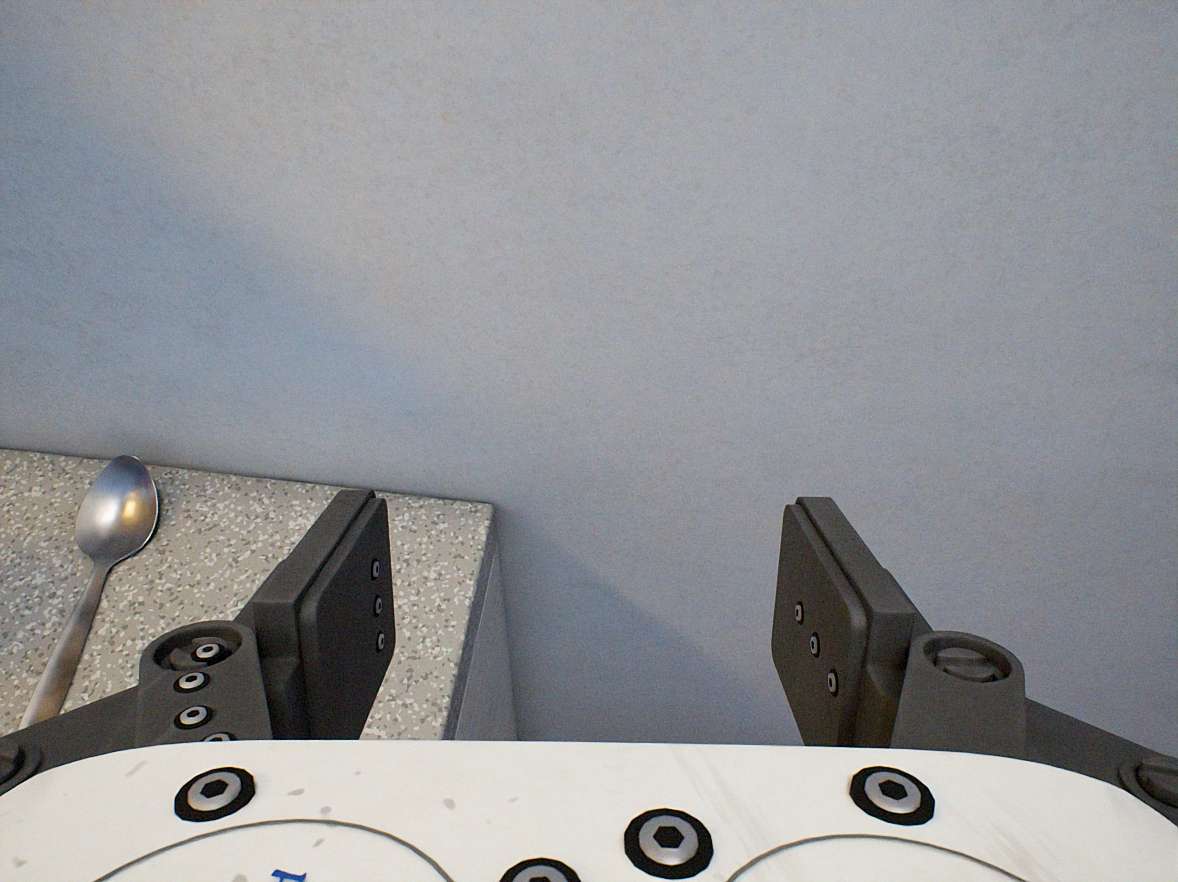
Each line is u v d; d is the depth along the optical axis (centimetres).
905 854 5.6
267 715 8.2
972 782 6.5
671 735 75.8
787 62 26.7
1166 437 38.2
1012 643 55.2
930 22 25.3
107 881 5.3
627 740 78.2
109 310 39.5
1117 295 32.4
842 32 25.8
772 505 45.9
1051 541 45.6
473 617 45.1
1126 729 63.8
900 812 6.0
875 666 10.1
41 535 45.9
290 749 6.8
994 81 26.4
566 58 27.4
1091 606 50.4
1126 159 28.0
